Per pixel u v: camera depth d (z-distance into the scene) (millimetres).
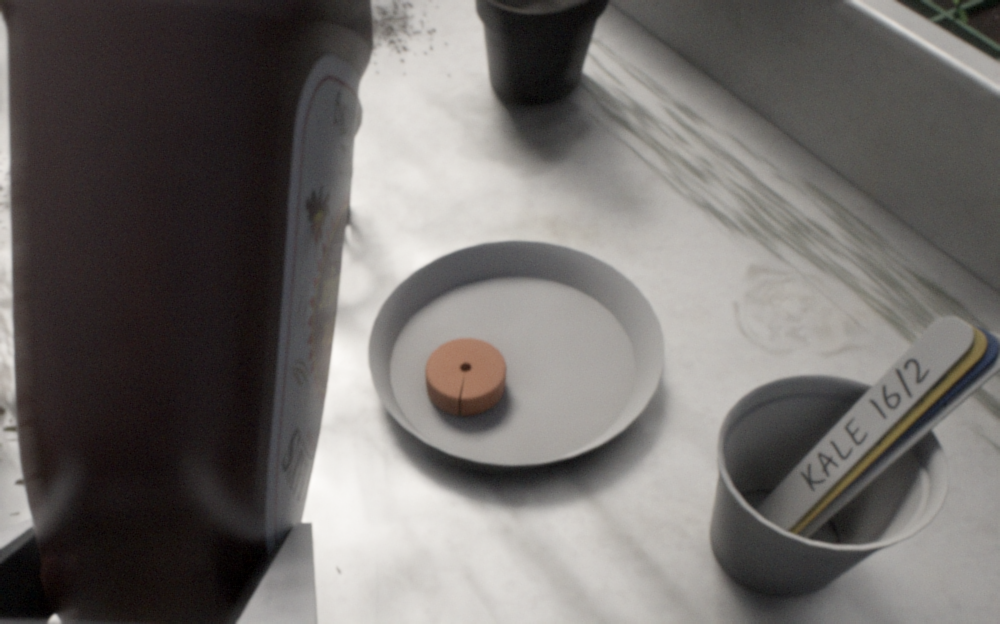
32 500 180
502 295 594
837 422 451
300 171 163
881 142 566
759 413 451
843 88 572
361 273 626
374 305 610
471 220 635
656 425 533
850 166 595
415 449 550
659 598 481
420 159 673
